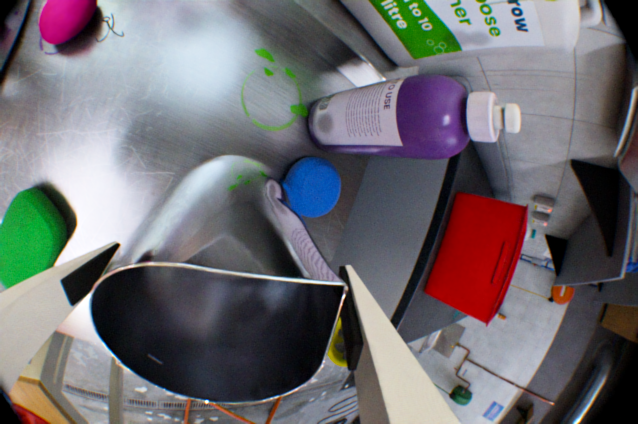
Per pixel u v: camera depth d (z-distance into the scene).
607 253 0.207
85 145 0.134
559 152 0.354
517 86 0.294
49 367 0.144
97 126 0.137
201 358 0.090
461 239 0.492
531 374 1.514
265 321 0.117
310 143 0.262
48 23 0.052
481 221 0.459
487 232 0.441
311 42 0.219
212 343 0.101
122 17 0.118
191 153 0.193
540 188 0.568
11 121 0.072
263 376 0.085
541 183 0.538
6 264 0.068
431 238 0.527
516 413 1.370
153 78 0.156
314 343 0.078
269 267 0.050
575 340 1.179
